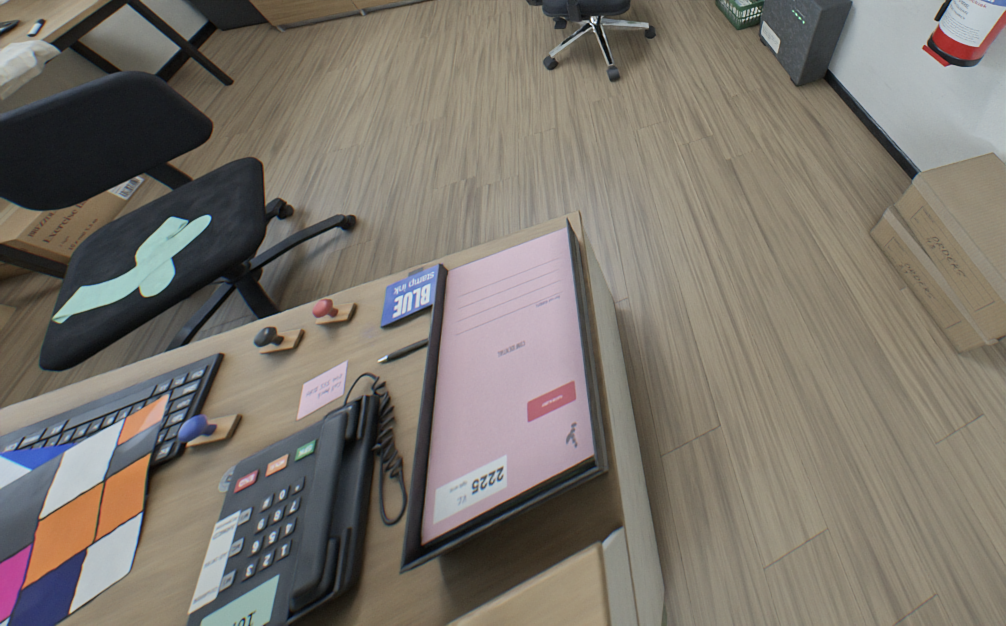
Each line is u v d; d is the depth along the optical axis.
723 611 0.877
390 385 0.676
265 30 2.628
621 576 0.461
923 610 0.869
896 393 1.142
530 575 0.521
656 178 1.694
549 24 2.565
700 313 1.310
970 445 1.057
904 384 1.156
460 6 2.763
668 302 1.338
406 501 0.575
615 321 1.232
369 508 0.571
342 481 0.570
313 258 1.491
